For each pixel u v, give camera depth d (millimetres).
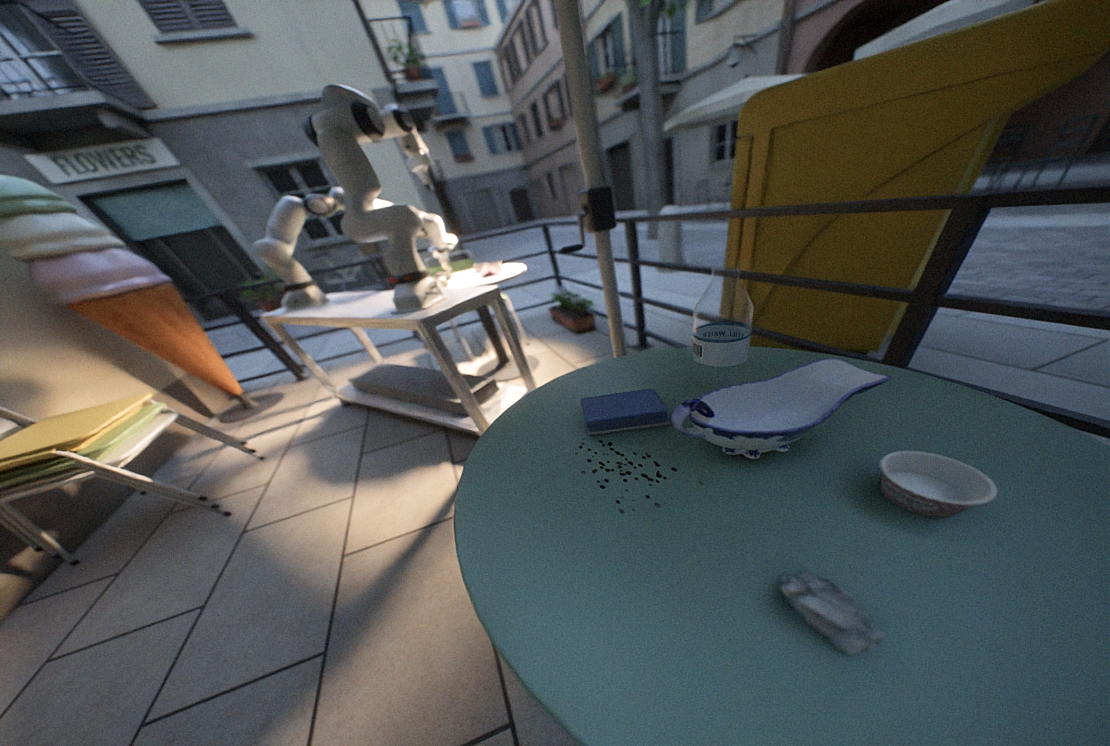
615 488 352
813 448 352
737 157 1171
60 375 1611
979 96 803
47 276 1557
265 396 2477
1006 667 189
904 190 984
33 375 1512
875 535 265
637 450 397
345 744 684
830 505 293
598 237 1029
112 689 859
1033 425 329
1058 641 195
